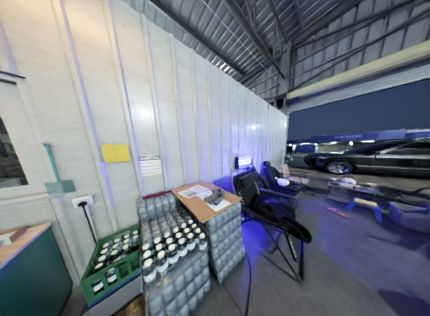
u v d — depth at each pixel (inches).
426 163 107.61
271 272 32.84
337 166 148.24
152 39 35.00
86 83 27.00
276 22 109.69
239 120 70.77
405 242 42.29
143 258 22.19
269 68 162.62
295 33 128.65
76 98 26.20
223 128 62.35
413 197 79.07
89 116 27.65
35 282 20.52
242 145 77.80
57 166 25.54
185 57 42.85
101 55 28.12
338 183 79.91
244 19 76.12
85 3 25.51
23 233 21.92
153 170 39.77
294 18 113.83
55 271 24.87
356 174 147.64
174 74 40.21
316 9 107.90
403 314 24.22
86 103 27.10
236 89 66.07
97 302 23.10
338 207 67.62
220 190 36.80
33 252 21.10
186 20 110.95
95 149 28.91
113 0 28.40
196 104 47.92
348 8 98.71
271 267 34.22
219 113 58.84
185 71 43.51
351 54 97.86
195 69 46.33
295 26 121.31
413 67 80.21
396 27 80.52
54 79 23.94
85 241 30.12
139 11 102.29
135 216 37.62
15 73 20.84
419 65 78.49
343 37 104.59
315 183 113.49
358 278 30.98
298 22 117.61
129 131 33.29
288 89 146.45
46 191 26.00
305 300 26.70
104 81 29.00
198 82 48.03
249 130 81.85
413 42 80.89
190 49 43.58
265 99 169.13
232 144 69.79
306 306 25.69
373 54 94.34
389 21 86.85
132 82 32.90
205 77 50.17
